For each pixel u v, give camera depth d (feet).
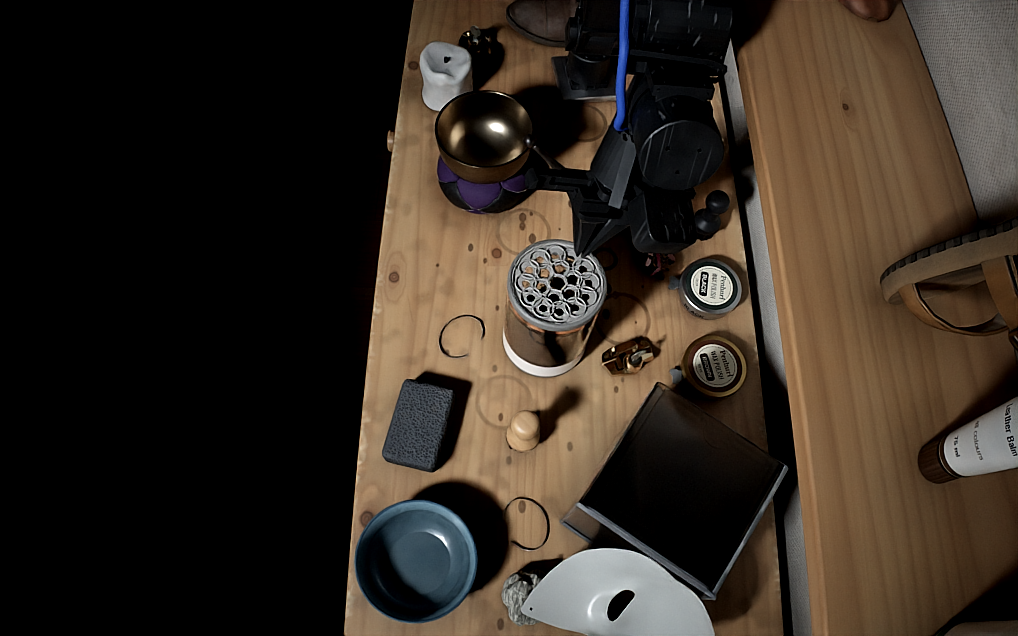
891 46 1.682
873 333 1.342
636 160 1.786
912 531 1.189
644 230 1.694
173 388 4.930
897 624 1.122
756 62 1.607
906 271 1.146
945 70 1.599
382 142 5.906
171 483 4.662
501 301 2.719
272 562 4.519
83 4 4.827
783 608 2.475
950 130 1.592
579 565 2.156
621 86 1.592
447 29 3.269
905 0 1.760
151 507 4.584
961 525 1.199
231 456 4.774
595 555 2.104
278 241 5.463
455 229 2.830
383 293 2.696
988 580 1.160
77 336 5.023
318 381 5.039
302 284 5.332
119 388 4.894
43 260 5.251
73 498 4.551
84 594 4.306
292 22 6.415
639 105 1.605
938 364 1.326
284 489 4.717
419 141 2.991
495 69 3.185
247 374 5.018
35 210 5.427
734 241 2.907
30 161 5.574
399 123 3.023
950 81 1.581
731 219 2.950
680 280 2.745
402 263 2.753
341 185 5.707
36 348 4.956
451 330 2.657
